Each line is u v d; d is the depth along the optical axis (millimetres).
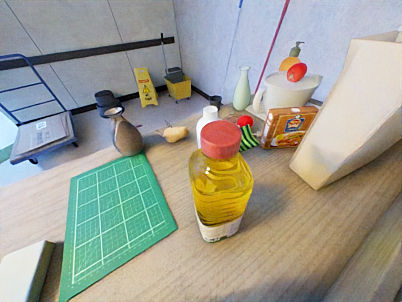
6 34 1781
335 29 958
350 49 228
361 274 203
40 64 2061
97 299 243
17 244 311
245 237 296
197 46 2364
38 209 366
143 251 288
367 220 305
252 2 1347
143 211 344
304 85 481
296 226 305
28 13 1779
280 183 380
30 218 350
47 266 276
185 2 2190
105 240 303
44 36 1940
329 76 1077
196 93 2980
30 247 280
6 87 2017
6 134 2269
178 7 2397
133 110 2602
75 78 2337
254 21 1400
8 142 2110
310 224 306
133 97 2951
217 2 1686
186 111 2466
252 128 558
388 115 215
